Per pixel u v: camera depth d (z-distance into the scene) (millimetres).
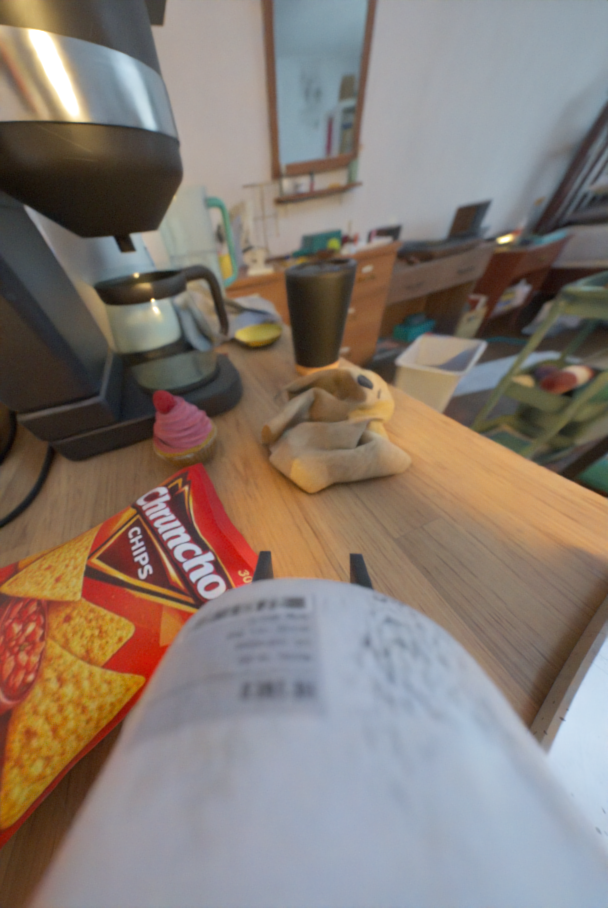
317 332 310
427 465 223
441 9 1379
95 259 359
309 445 213
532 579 154
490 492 198
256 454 259
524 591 150
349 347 1811
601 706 112
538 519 179
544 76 1723
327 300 283
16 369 208
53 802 118
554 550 165
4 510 243
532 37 1593
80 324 268
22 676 103
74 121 160
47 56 147
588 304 828
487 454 225
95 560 130
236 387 314
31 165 168
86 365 238
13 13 141
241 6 1141
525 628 139
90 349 266
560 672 126
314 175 1509
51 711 100
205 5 1110
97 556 131
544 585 152
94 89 157
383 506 198
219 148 1308
